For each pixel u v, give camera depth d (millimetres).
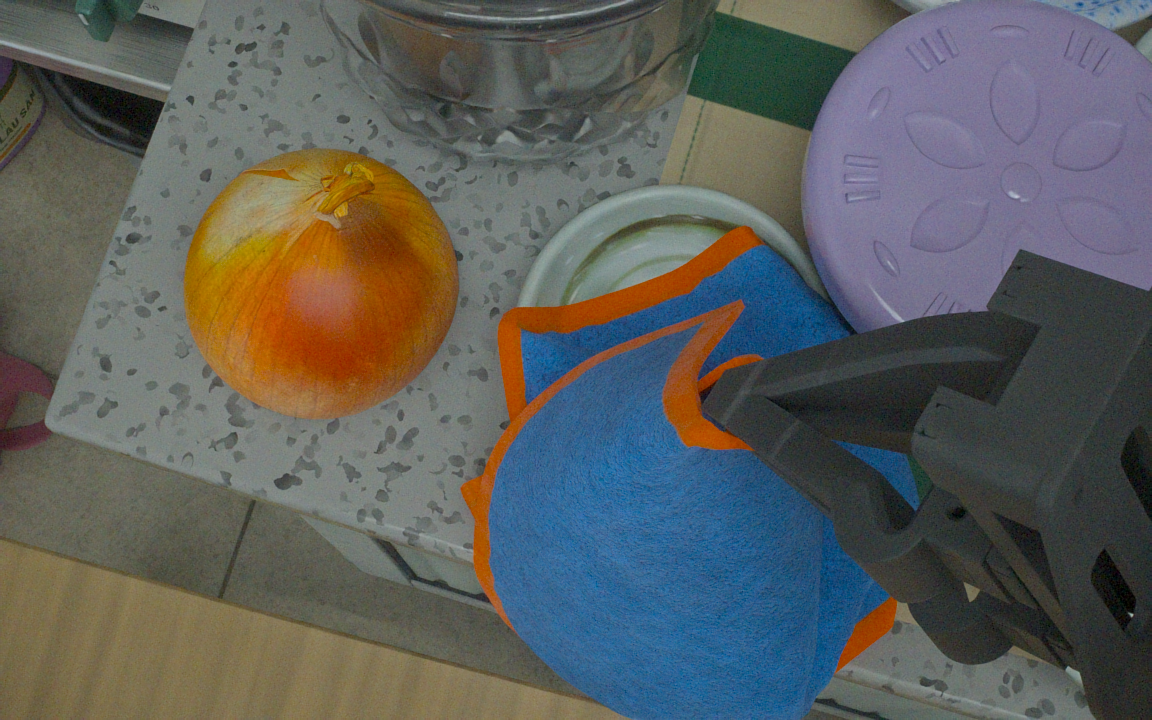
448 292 459
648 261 501
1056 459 219
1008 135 451
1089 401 221
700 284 493
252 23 527
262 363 439
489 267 510
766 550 406
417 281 445
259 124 519
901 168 446
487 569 483
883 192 445
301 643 562
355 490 493
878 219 443
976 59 454
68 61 759
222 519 1309
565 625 464
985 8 458
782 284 477
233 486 494
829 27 530
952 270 440
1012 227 443
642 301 496
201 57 524
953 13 458
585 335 492
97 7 690
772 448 315
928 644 486
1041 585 262
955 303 436
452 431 498
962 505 276
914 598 291
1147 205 446
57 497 1310
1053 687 484
